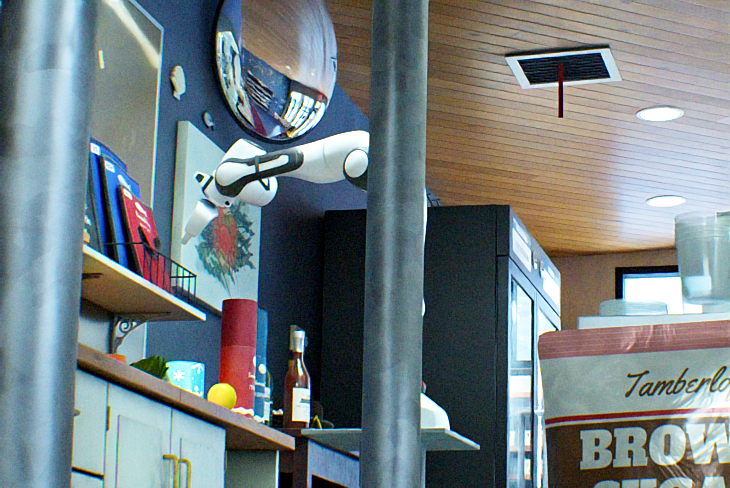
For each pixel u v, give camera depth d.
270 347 6.387
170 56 5.533
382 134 1.329
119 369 3.764
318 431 4.239
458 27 6.823
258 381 4.896
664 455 0.942
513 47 7.052
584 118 7.951
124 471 3.817
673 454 0.940
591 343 0.993
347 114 7.547
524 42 7.001
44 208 0.707
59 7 0.729
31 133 0.714
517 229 7.079
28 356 0.691
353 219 7.030
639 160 8.606
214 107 5.917
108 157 4.895
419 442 1.283
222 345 4.792
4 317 0.694
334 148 4.614
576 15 6.734
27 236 0.703
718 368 0.956
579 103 7.746
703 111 7.899
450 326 6.846
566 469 0.968
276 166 4.643
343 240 7.015
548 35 6.933
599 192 9.140
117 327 5.018
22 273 0.698
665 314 3.200
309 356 6.853
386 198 1.315
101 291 4.700
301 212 6.838
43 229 0.705
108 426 3.745
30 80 0.720
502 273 6.866
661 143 8.347
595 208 9.441
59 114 0.719
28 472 0.679
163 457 4.052
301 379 5.418
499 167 8.655
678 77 7.449
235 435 4.663
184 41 5.660
